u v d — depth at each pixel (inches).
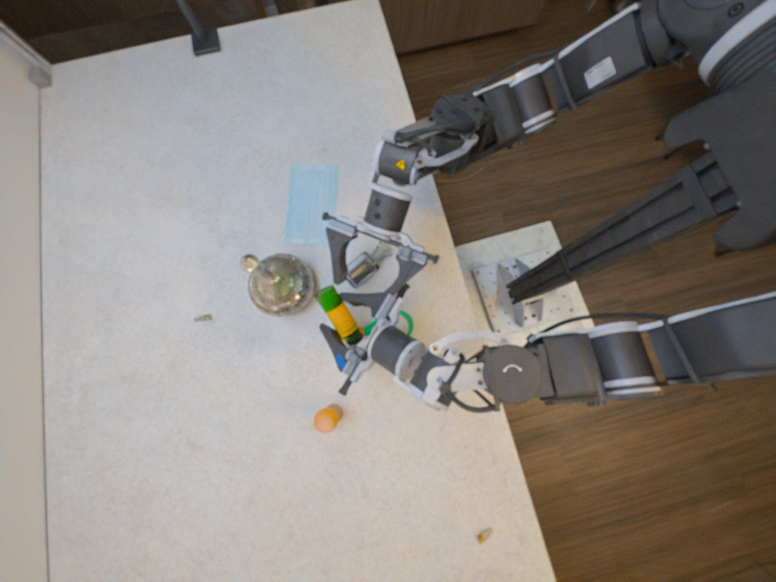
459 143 16.62
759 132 10.54
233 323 23.91
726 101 11.18
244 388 22.92
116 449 22.17
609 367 14.60
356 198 25.90
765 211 10.96
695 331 12.70
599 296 55.64
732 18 10.65
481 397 15.40
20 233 24.11
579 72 15.51
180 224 25.64
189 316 24.06
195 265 24.90
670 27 12.10
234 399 22.77
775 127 10.11
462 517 21.01
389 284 24.37
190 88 28.37
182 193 26.21
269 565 20.58
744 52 10.53
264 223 25.55
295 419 22.43
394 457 21.83
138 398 22.87
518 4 58.52
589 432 51.07
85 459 22.05
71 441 22.31
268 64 28.79
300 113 27.65
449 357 15.28
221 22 61.38
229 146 27.07
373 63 28.64
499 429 22.11
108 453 22.12
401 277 18.08
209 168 26.66
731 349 11.48
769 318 10.88
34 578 19.85
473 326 23.62
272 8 65.83
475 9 57.46
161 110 27.93
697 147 61.47
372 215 17.08
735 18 10.59
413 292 24.21
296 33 29.47
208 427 22.39
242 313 24.06
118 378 23.18
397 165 16.00
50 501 21.52
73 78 28.80
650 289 55.78
